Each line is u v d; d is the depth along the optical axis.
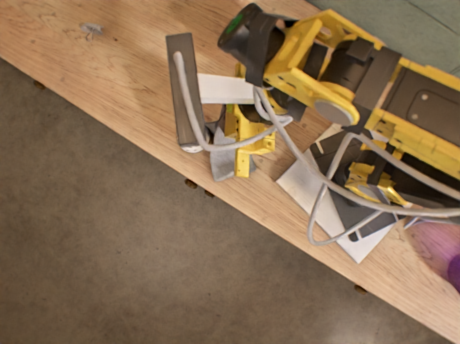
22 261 1.523
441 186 0.306
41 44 0.715
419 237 0.679
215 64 0.709
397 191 0.445
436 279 0.672
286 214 0.684
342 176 0.615
